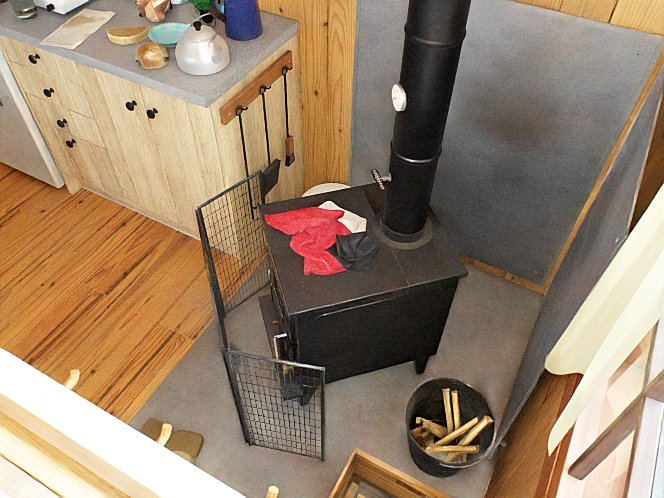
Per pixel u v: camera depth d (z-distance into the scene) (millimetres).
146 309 2222
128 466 331
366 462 1594
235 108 1782
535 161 1852
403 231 1589
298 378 1844
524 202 1990
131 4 2039
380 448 1855
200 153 1917
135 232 2500
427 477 1794
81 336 2135
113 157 2225
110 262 2382
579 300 1186
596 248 1260
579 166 1785
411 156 1383
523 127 1789
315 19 1942
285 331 1658
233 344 2113
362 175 2301
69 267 2361
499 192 2015
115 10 2006
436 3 1090
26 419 393
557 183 1867
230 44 1856
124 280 2318
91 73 1913
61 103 2142
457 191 2109
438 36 1139
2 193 2657
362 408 1949
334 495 1515
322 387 1426
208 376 2023
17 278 2318
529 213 2012
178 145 1949
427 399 1825
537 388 1583
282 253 1594
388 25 1779
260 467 1808
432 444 1711
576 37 1526
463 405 1815
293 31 1966
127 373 2033
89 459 370
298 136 2322
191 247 2448
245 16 1816
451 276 1547
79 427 347
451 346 2121
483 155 1937
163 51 1743
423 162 1391
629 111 1588
